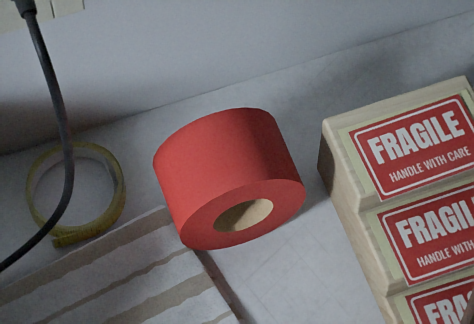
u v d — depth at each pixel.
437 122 0.810
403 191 0.787
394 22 0.908
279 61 0.898
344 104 0.894
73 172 0.734
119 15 0.784
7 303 0.814
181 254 0.833
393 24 0.910
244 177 0.773
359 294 0.828
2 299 0.814
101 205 0.857
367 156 0.798
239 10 0.825
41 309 0.816
